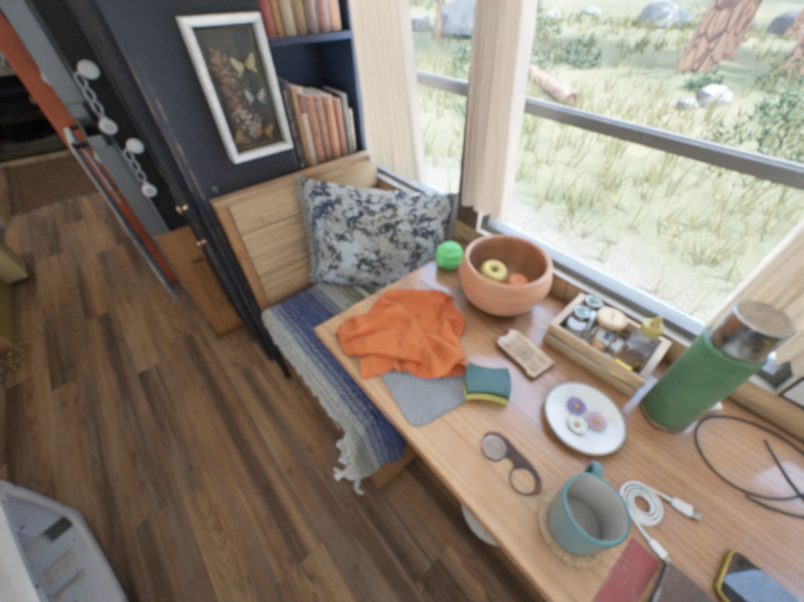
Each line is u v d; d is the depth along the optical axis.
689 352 0.532
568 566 0.476
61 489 1.212
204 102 0.817
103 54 0.851
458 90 0.857
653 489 0.547
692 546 0.493
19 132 3.338
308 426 1.380
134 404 1.448
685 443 0.600
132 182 1.183
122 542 1.101
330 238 1.082
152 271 2.079
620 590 0.458
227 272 1.112
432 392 0.668
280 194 1.018
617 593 0.455
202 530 1.125
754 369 0.469
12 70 2.900
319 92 1.046
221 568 1.054
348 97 1.105
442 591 1.016
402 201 0.988
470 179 0.858
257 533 1.119
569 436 0.596
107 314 1.821
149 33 0.697
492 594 1.011
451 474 0.562
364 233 1.046
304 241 1.162
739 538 0.500
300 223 1.115
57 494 1.201
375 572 1.048
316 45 1.096
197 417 1.406
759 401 0.628
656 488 0.548
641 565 0.477
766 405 0.622
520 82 0.644
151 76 0.732
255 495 1.199
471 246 0.808
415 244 1.045
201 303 1.553
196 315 1.817
